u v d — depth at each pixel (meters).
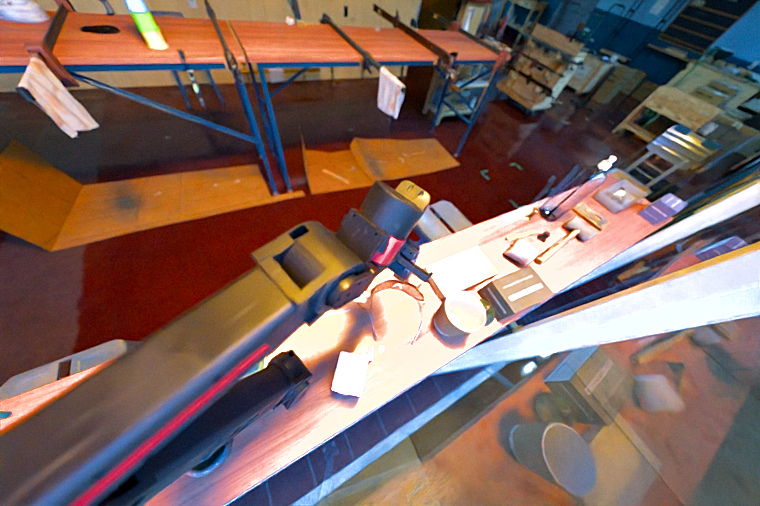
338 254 0.177
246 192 2.147
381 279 0.649
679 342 1.944
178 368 0.130
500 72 5.227
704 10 4.620
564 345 0.527
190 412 0.142
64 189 1.781
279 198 2.159
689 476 1.418
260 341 0.148
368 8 3.239
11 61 0.982
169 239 1.780
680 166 1.835
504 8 7.637
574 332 0.497
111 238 1.716
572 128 4.085
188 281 1.625
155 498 0.370
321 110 3.167
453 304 0.590
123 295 1.513
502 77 5.055
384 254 0.228
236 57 1.292
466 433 1.372
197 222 1.900
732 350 1.979
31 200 1.561
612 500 1.299
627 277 1.380
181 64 1.222
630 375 1.721
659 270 1.250
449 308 0.609
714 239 1.058
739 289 0.292
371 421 1.223
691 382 1.761
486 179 2.840
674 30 4.988
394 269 0.367
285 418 0.449
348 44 1.673
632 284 1.370
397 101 1.381
